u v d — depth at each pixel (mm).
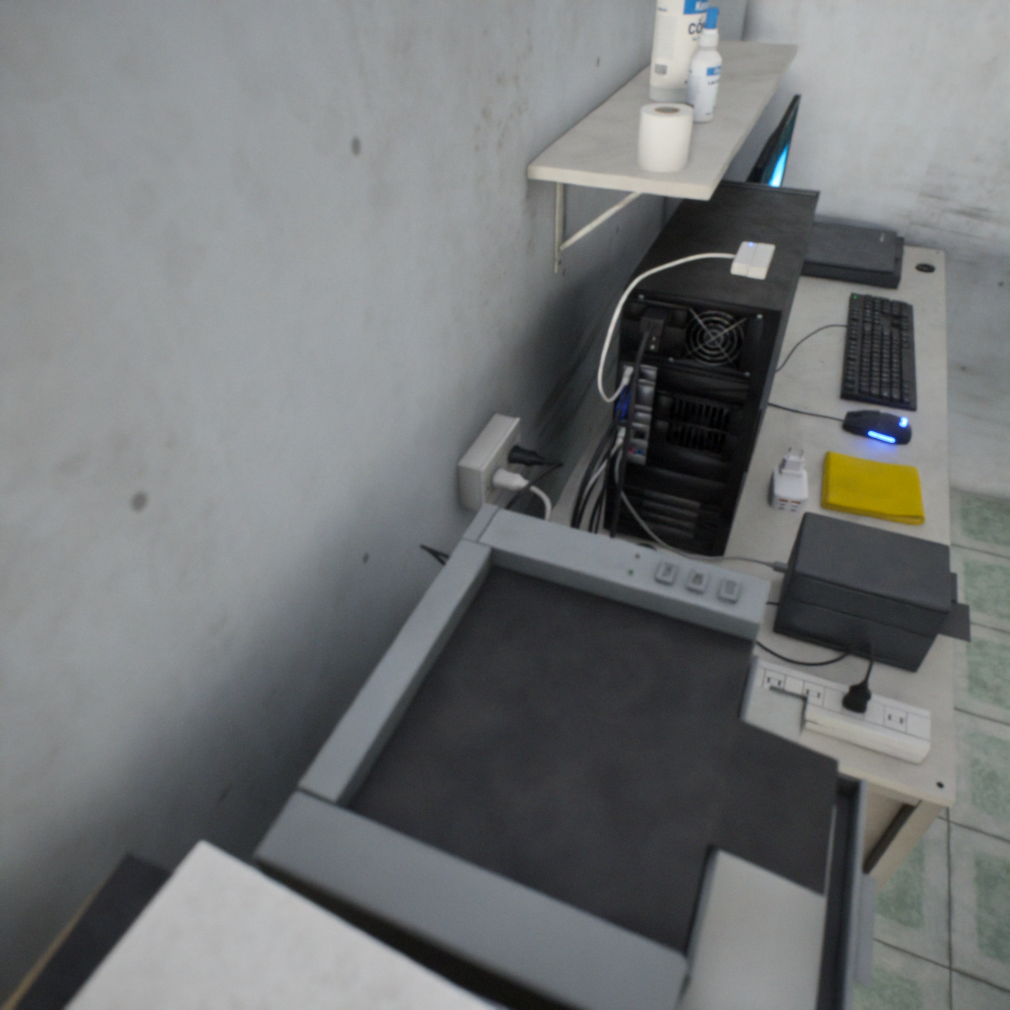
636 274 919
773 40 1830
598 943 419
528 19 806
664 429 1004
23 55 337
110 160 390
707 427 976
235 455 538
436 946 422
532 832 488
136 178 407
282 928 371
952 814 1592
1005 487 2305
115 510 450
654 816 495
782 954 573
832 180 1969
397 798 507
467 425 928
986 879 1492
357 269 623
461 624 619
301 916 375
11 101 337
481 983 432
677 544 1124
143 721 518
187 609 531
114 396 429
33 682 425
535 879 466
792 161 1977
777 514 1195
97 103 375
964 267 1975
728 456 991
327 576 702
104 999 349
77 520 426
